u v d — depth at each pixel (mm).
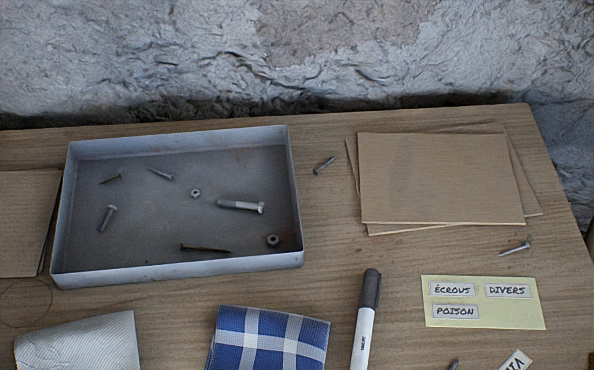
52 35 819
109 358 664
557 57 915
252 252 759
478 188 811
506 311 715
